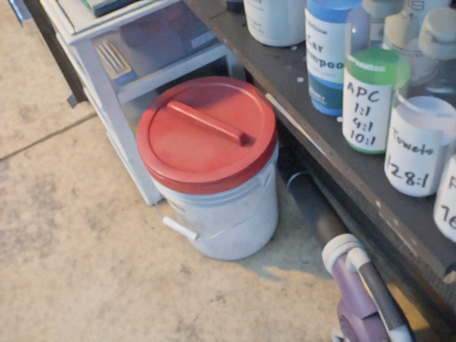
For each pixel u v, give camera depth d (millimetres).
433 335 1236
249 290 1330
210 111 1200
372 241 1347
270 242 1413
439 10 392
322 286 1327
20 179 1591
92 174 1590
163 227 1459
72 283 1366
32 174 1601
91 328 1287
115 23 1078
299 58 647
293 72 632
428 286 1188
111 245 1431
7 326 1301
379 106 486
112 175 1584
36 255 1423
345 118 529
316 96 568
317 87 556
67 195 1545
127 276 1371
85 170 1601
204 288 1339
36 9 1325
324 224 1162
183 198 1136
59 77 1875
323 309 1289
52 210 1514
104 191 1547
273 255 1388
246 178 1111
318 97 566
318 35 500
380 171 533
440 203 460
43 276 1382
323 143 569
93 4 1064
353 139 536
